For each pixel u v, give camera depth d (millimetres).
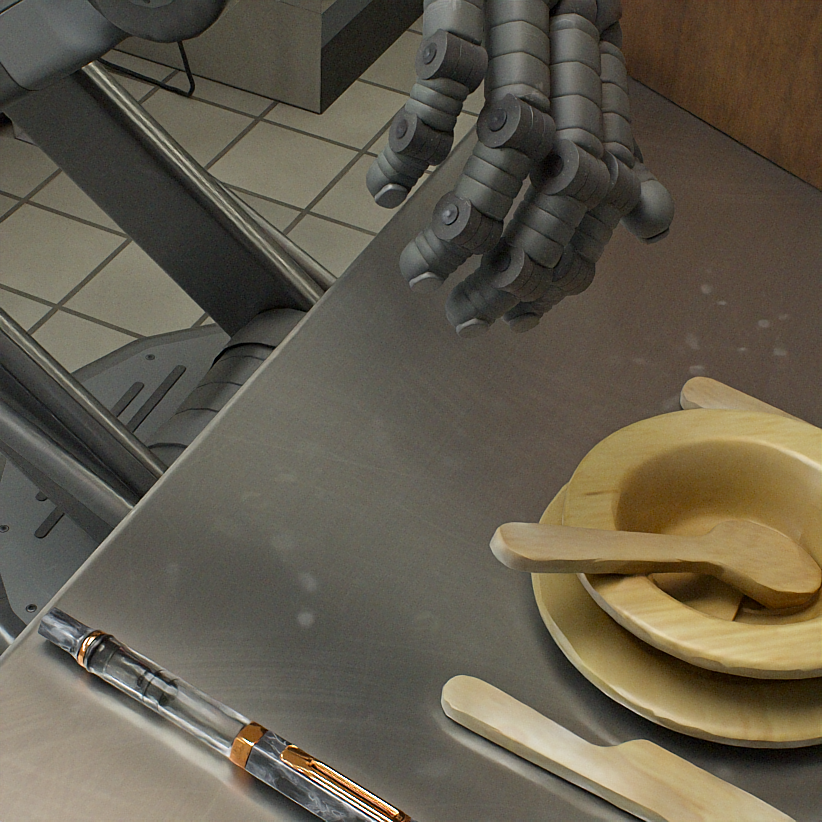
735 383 684
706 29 796
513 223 496
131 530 612
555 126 493
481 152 481
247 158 2359
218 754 544
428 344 694
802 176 786
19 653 570
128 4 1118
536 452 650
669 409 671
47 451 1333
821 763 552
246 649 575
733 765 550
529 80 481
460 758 547
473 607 593
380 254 735
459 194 483
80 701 557
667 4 809
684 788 534
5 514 1501
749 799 533
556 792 539
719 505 612
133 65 2517
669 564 562
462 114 2461
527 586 601
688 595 581
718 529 586
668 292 724
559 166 490
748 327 710
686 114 824
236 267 1539
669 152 800
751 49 780
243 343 1508
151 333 2082
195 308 2120
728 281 731
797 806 540
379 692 564
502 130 478
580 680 572
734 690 555
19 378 1335
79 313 2104
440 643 580
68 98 1502
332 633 582
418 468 641
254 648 576
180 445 1400
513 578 603
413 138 474
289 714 557
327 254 2211
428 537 616
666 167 791
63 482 1337
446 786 539
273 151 2374
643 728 558
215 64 2476
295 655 574
